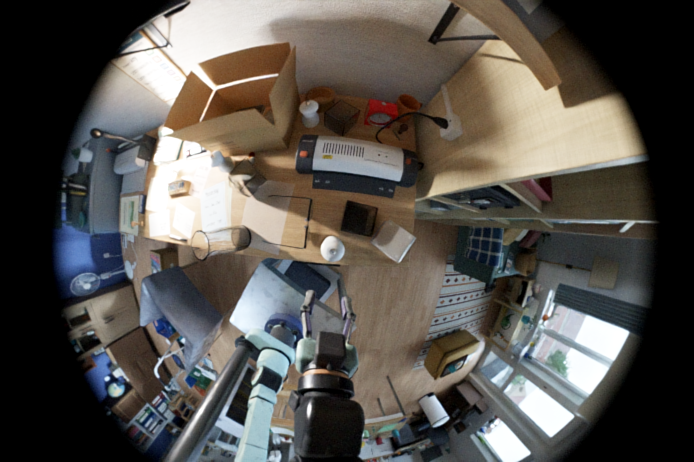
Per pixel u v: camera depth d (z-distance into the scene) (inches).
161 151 10.22
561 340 25.84
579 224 9.68
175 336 29.34
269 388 9.52
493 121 6.79
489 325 74.23
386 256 19.63
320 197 17.78
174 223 13.94
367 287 55.54
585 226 8.46
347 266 53.72
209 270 45.26
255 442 3.20
